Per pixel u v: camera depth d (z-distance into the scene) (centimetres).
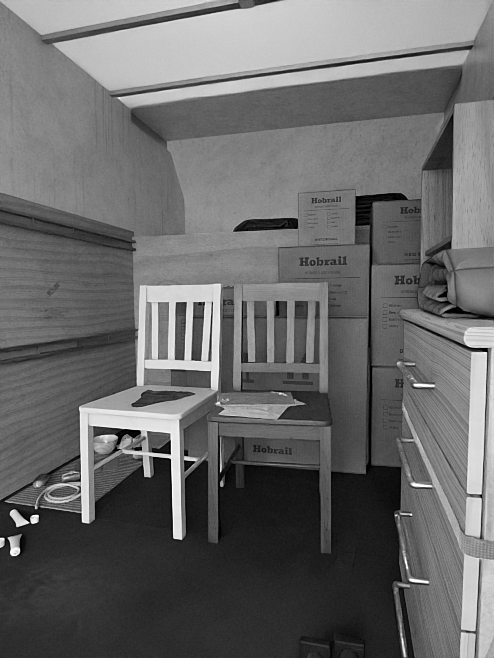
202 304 235.2
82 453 163.5
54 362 217.8
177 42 214.1
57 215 219.0
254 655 102.3
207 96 272.7
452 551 59.1
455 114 116.6
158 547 148.1
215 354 189.6
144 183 312.8
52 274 215.8
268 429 145.9
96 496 186.1
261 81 254.3
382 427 216.1
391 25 201.7
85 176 242.1
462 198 117.8
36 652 103.4
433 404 74.8
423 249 175.0
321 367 181.3
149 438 205.5
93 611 117.4
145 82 253.7
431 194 172.7
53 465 217.4
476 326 49.8
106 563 139.2
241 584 128.4
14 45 189.6
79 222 236.7
